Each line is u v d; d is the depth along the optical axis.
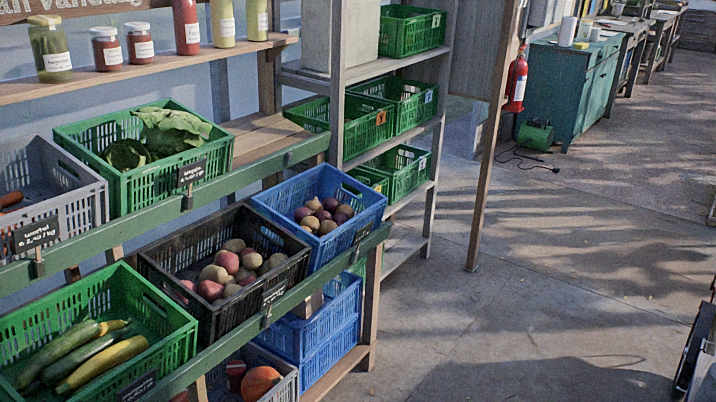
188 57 1.746
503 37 2.657
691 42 9.383
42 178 1.603
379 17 2.383
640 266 3.351
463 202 4.012
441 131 2.980
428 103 2.835
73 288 1.413
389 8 2.803
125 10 1.630
